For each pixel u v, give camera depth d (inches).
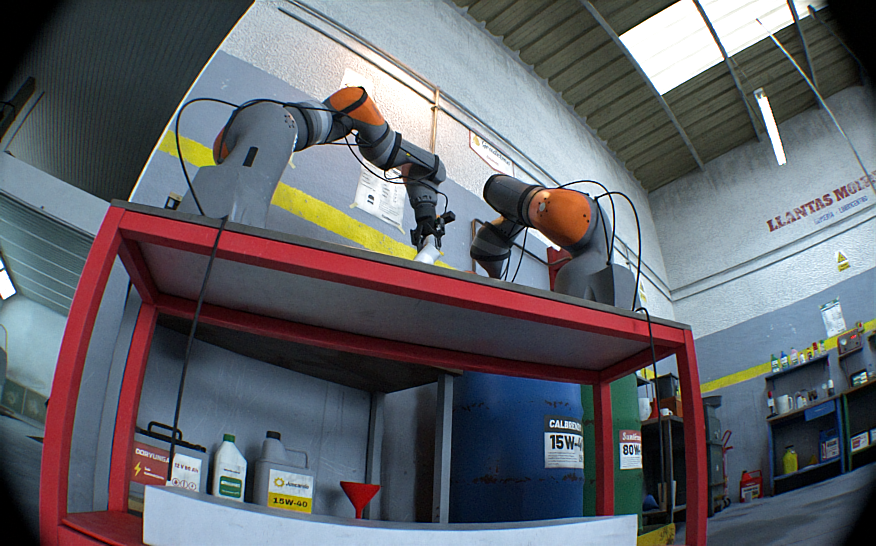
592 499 70.98
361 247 81.98
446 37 136.79
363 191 86.70
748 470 150.91
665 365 180.57
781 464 138.19
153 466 33.93
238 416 55.84
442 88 121.64
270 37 81.18
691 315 205.18
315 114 43.11
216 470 42.22
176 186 58.74
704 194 217.80
